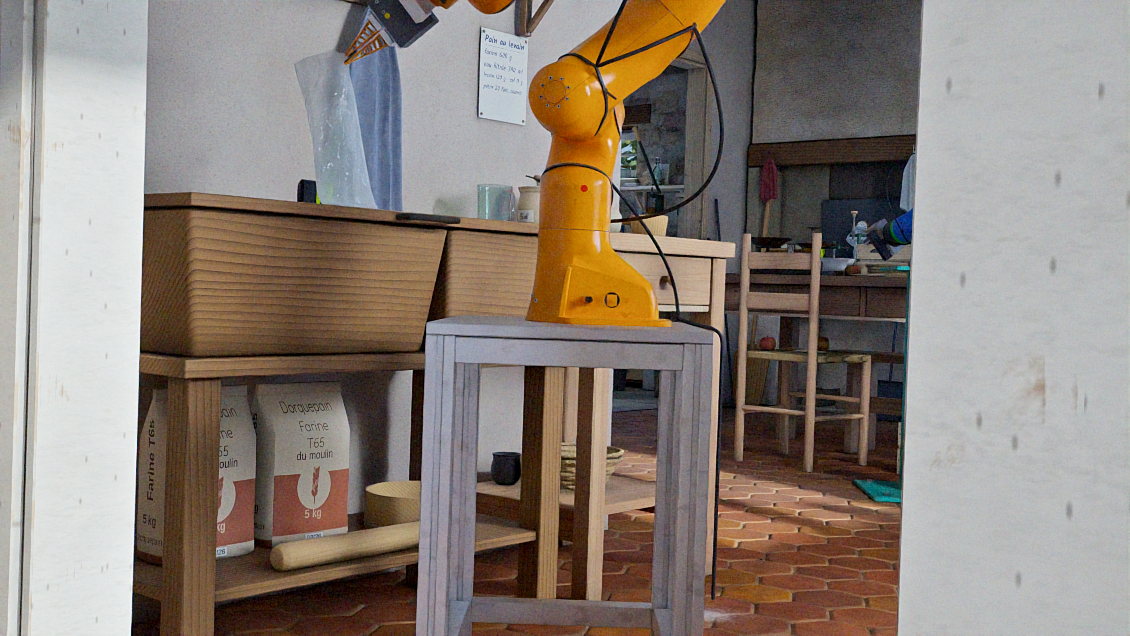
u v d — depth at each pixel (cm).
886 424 678.7
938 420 61.4
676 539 170.7
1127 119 55.0
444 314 231.2
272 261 201.9
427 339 169.5
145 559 217.0
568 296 186.0
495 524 261.2
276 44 264.1
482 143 311.4
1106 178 55.6
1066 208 56.9
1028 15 58.4
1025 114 58.4
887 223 484.8
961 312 60.6
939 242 61.5
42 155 134.3
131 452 143.4
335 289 212.5
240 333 199.7
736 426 507.5
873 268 490.9
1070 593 56.6
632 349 169.6
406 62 291.4
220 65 254.1
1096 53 56.0
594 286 186.6
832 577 304.3
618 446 542.4
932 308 61.7
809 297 485.5
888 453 551.5
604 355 169.6
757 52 774.0
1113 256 55.4
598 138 192.5
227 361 195.2
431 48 297.2
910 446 62.5
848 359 499.0
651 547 331.6
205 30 251.2
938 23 61.7
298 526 233.1
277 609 259.2
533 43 324.2
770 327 765.9
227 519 221.3
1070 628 56.6
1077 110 56.6
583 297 186.2
